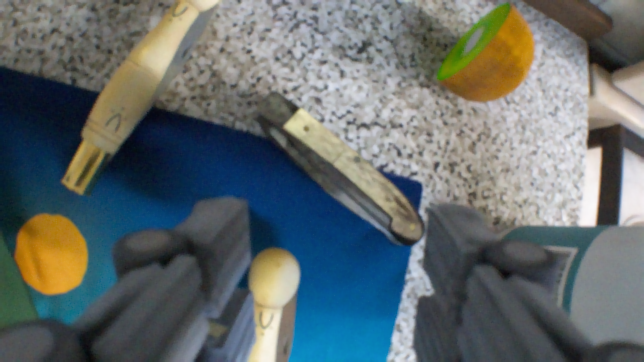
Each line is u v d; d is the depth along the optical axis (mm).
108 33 159
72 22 154
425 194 195
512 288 55
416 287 189
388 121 194
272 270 144
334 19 191
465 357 62
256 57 178
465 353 62
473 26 197
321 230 178
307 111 182
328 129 169
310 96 183
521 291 53
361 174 169
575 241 147
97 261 149
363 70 193
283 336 153
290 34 184
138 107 144
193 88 168
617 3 212
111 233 152
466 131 206
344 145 169
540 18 236
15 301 100
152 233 70
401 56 200
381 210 171
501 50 156
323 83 186
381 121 192
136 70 140
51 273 142
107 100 137
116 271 64
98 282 148
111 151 143
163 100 164
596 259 129
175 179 161
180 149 163
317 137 166
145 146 159
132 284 53
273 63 180
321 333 172
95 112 137
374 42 196
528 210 214
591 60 288
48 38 151
